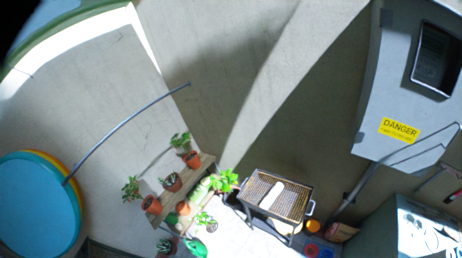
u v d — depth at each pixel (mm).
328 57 319
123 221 866
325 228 1195
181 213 1394
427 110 143
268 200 857
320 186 900
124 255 829
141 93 732
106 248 659
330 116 505
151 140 979
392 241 395
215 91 732
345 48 259
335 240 1012
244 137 953
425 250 251
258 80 552
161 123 1010
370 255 531
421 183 361
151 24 397
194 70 652
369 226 698
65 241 271
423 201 392
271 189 929
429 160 207
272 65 457
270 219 1208
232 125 917
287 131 715
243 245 1263
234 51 466
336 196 873
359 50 236
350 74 321
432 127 154
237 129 924
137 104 744
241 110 766
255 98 648
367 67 250
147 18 352
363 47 220
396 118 230
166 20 370
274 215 743
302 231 1240
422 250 261
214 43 457
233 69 555
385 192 568
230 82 631
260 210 812
